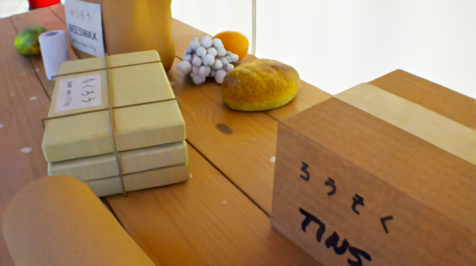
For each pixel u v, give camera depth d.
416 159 0.252
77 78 0.444
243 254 0.320
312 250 0.312
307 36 0.808
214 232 0.341
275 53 0.926
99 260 0.209
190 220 0.353
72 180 0.281
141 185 0.379
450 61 0.566
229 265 0.309
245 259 0.315
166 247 0.323
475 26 0.517
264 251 0.323
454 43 0.552
